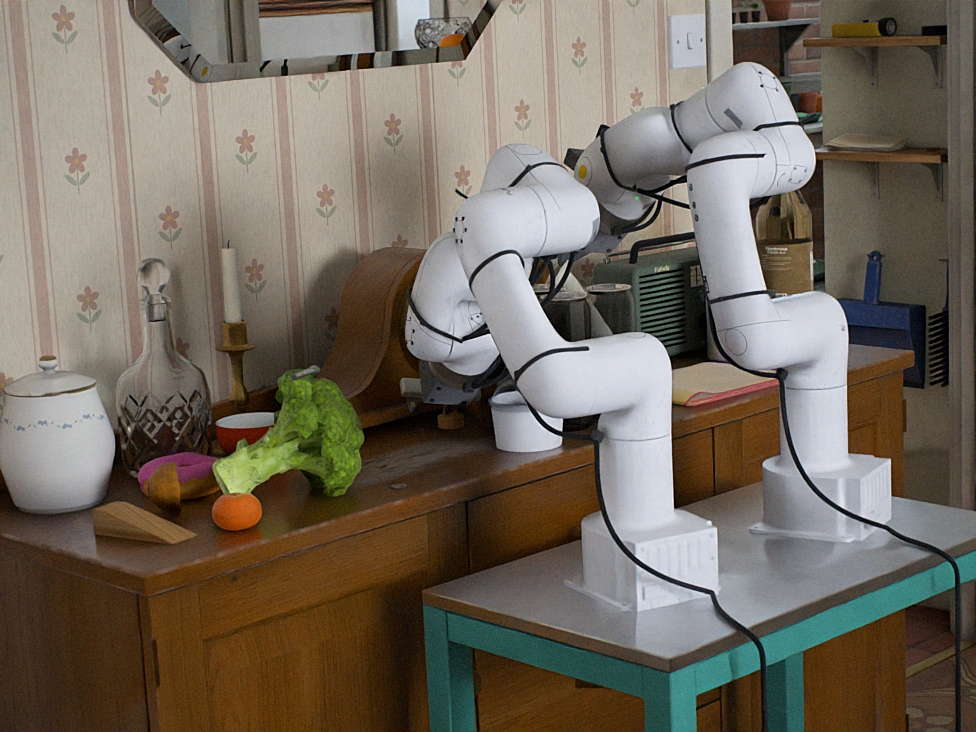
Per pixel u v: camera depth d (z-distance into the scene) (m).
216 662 2.105
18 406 2.240
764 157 2.292
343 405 2.259
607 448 2.141
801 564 2.245
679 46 3.228
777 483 2.361
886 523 2.393
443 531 2.317
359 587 2.232
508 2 2.953
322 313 2.755
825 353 2.333
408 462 2.420
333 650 2.214
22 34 2.376
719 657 2.014
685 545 2.121
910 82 4.253
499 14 2.942
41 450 2.227
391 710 2.288
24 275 2.411
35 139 2.403
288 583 2.156
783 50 7.835
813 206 8.142
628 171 2.444
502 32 2.950
